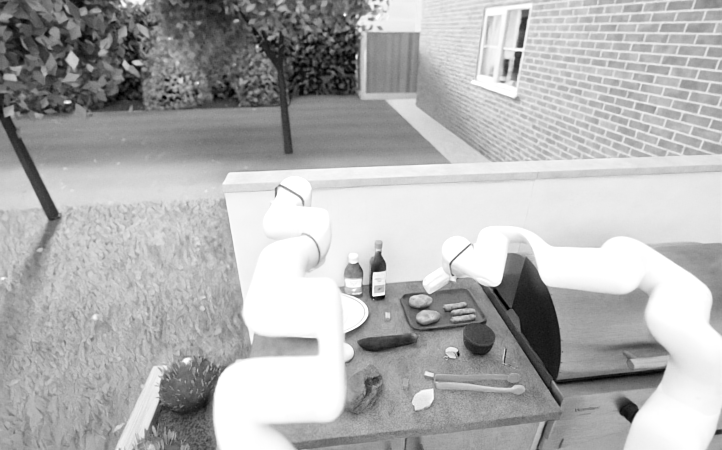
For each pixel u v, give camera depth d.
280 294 0.525
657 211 1.602
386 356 1.244
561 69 4.033
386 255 1.545
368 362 1.222
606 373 1.114
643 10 2.994
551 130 4.268
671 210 1.608
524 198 1.496
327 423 1.032
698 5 2.564
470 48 6.331
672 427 0.606
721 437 1.280
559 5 4.004
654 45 2.915
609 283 0.667
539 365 1.181
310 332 0.532
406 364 1.214
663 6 2.822
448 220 1.503
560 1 3.984
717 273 1.188
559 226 1.579
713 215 1.647
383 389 1.130
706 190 1.581
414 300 1.454
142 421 1.557
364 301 1.496
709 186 1.573
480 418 1.043
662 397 0.660
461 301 1.491
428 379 1.161
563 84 4.014
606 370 1.109
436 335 1.329
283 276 0.561
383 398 1.102
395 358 1.237
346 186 1.374
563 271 0.722
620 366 1.109
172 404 1.561
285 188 0.797
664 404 0.642
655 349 1.108
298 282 0.545
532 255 1.242
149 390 1.691
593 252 0.700
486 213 1.508
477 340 1.217
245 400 0.475
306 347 1.280
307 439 0.991
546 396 1.104
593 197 1.532
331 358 0.498
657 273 0.705
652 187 1.542
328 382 0.488
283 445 0.493
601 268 0.674
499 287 1.462
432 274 1.018
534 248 0.781
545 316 1.146
